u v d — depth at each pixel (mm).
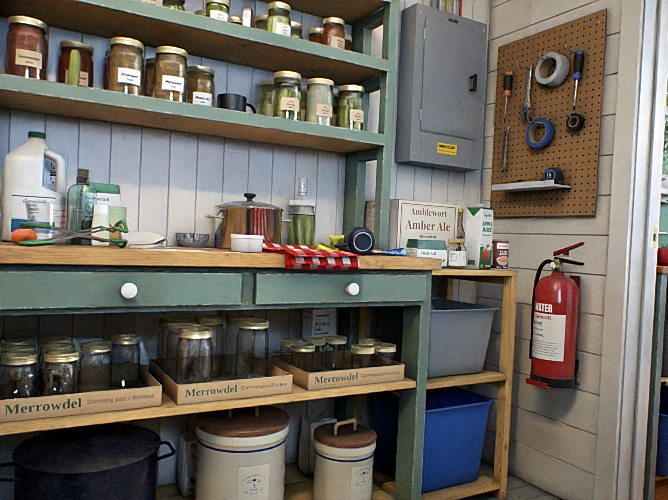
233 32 1656
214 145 1907
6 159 1463
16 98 1469
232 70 1926
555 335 1978
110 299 1281
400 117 2250
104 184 1654
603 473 1954
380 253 1867
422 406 1770
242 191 1963
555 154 2154
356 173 2091
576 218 2094
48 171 1656
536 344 2027
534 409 2234
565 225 2134
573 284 1992
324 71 1966
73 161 1695
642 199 1925
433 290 2406
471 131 2338
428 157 2238
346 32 2141
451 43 2265
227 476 1522
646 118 1916
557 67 2086
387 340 2117
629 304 1914
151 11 1539
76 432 1518
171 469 1882
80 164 1705
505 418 2087
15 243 1320
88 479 1339
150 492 1477
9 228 1463
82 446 1426
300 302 1521
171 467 1882
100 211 1492
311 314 2000
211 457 1538
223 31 1641
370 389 1676
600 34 2004
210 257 1381
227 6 1734
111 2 1488
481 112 2367
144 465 1441
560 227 2153
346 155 2155
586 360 2043
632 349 1933
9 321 1630
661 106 1956
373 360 1899
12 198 1461
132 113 1592
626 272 1906
